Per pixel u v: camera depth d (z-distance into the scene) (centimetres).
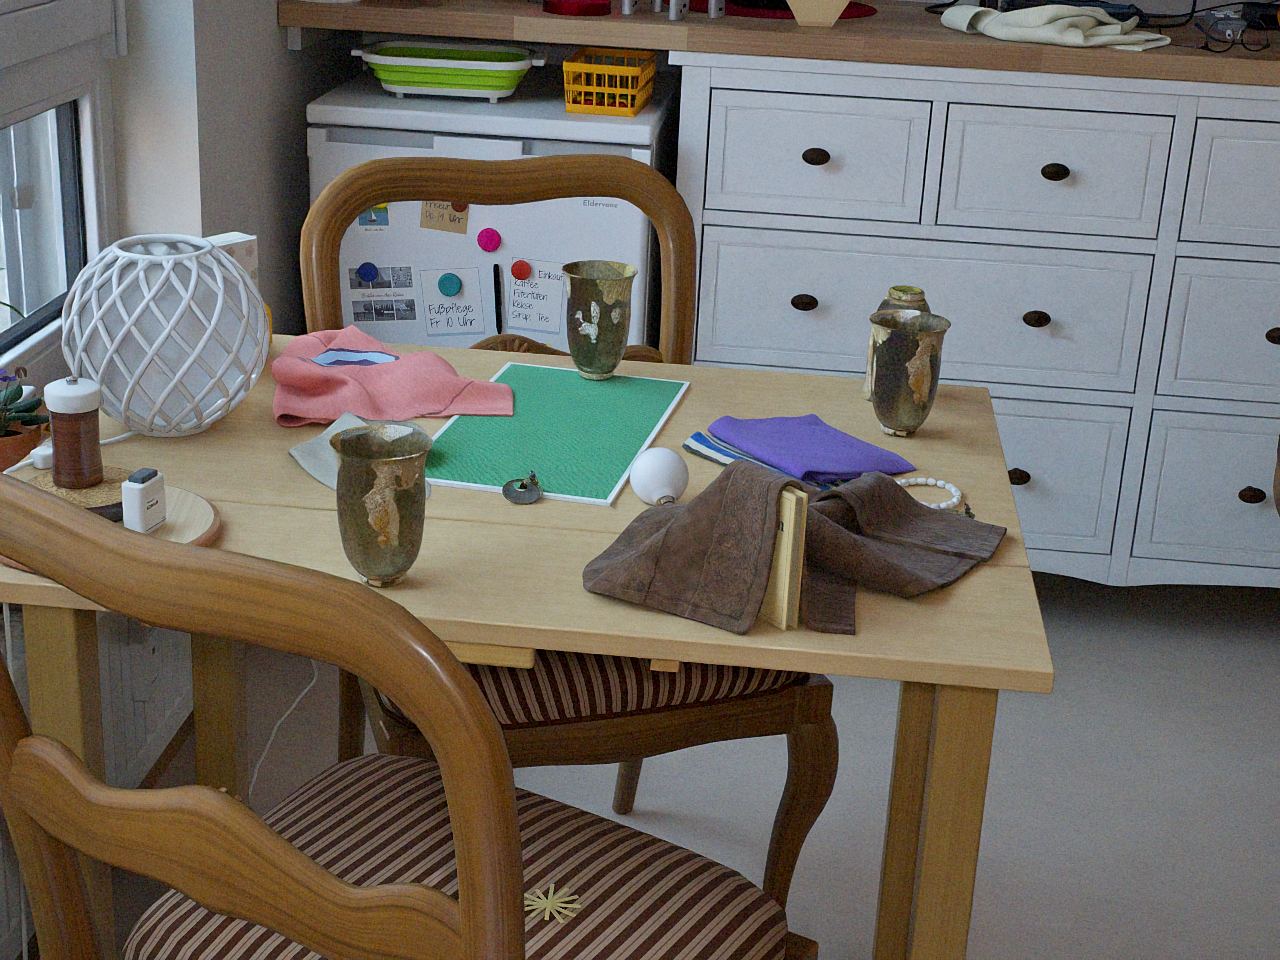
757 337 304.7
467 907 113.9
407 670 104.8
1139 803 268.8
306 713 282.4
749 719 202.4
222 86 270.1
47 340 246.3
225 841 122.7
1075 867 251.9
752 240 299.2
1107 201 291.4
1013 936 236.0
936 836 168.0
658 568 144.8
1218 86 283.3
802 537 140.9
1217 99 284.5
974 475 177.5
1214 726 292.2
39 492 116.6
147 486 150.0
